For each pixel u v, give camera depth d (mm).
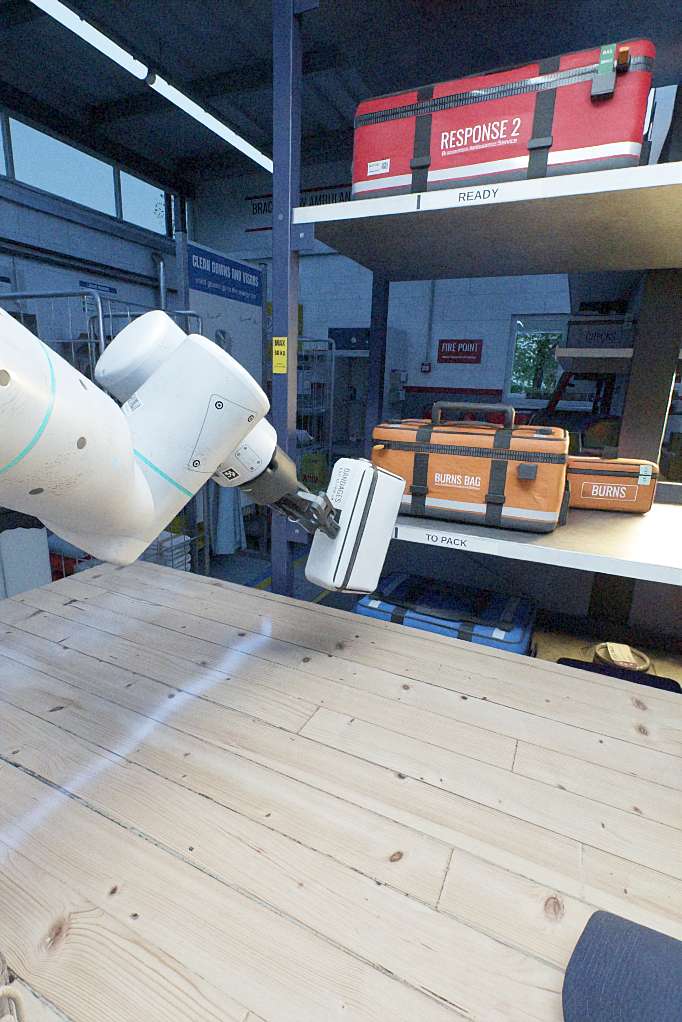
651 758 662
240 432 469
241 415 456
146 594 1102
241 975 406
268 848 516
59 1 2614
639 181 735
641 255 1101
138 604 1053
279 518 1124
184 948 424
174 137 4924
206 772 613
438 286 4837
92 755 633
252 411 463
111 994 390
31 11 3186
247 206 5483
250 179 5408
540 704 767
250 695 764
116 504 381
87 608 1027
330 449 3821
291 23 893
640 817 570
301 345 5541
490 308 4686
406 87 1179
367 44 1033
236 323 2865
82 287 4587
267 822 547
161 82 3265
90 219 4517
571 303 2468
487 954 427
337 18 962
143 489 420
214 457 461
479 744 677
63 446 299
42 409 275
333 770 623
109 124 4413
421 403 5141
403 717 726
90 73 3918
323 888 478
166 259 5444
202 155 5289
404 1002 392
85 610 1018
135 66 3083
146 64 3139
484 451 966
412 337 5040
